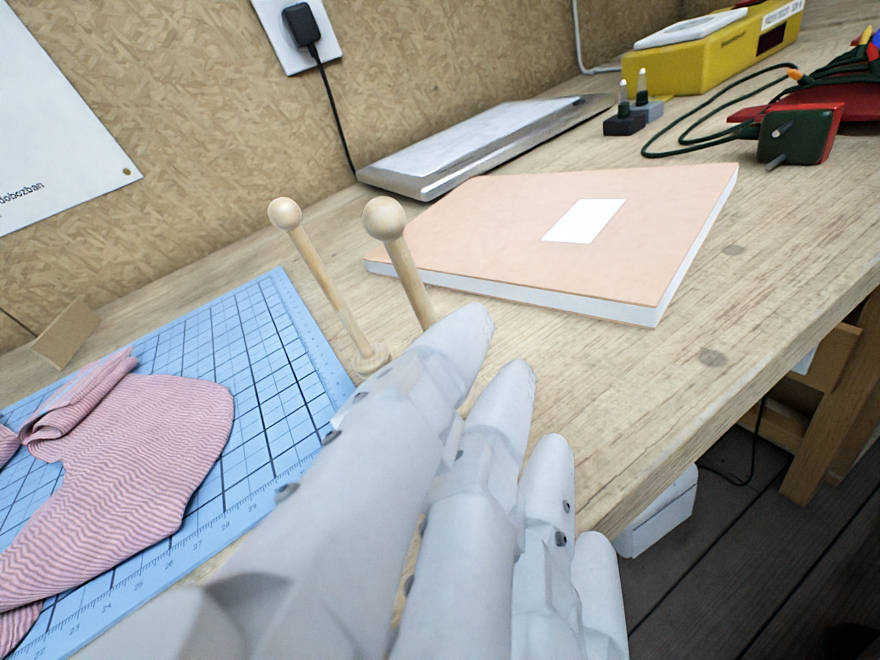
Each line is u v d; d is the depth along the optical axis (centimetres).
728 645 72.5
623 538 79.2
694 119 38.0
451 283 26.5
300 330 28.5
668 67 43.9
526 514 7.3
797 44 46.6
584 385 17.2
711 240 22.5
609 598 7.5
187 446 21.2
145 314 43.0
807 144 24.6
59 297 48.5
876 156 23.9
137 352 34.6
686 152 31.5
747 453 97.3
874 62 27.1
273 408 22.3
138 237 50.1
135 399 26.3
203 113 48.3
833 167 24.4
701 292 19.5
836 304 17.2
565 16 68.0
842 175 23.5
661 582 82.7
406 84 59.1
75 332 41.7
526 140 44.2
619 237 22.8
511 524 5.7
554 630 5.4
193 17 44.4
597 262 21.5
